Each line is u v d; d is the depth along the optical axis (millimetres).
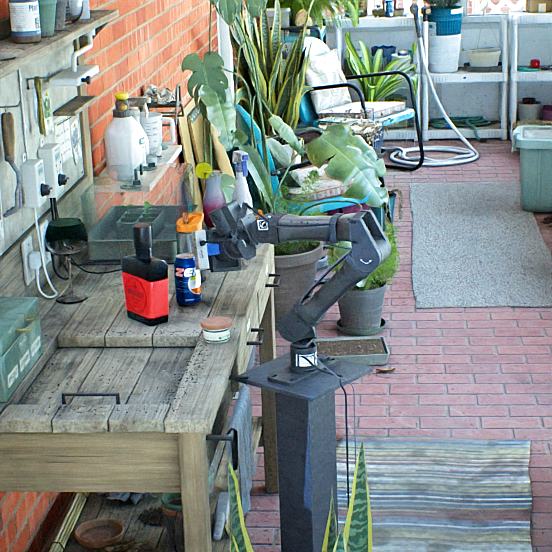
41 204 3379
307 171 6664
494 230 7190
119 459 2690
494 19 9708
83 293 3416
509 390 5022
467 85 9891
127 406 2679
